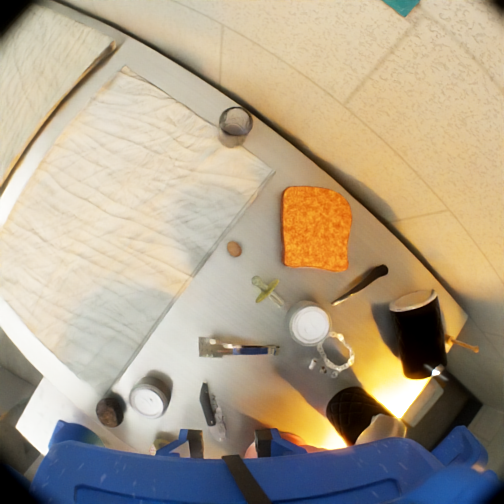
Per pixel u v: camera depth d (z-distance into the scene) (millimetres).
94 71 463
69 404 600
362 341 520
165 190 477
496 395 984
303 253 480
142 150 472
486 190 287
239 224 495
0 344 1157
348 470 116
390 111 309
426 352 446
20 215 435
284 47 324
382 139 367
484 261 401
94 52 447
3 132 425
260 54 367
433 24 166
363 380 519
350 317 517
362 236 523
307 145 527
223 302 489
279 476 116
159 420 468
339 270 490
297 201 480
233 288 492
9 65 421
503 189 260
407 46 209
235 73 453
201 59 470
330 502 96
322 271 512
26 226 437
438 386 1232
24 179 441
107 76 467
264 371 495
